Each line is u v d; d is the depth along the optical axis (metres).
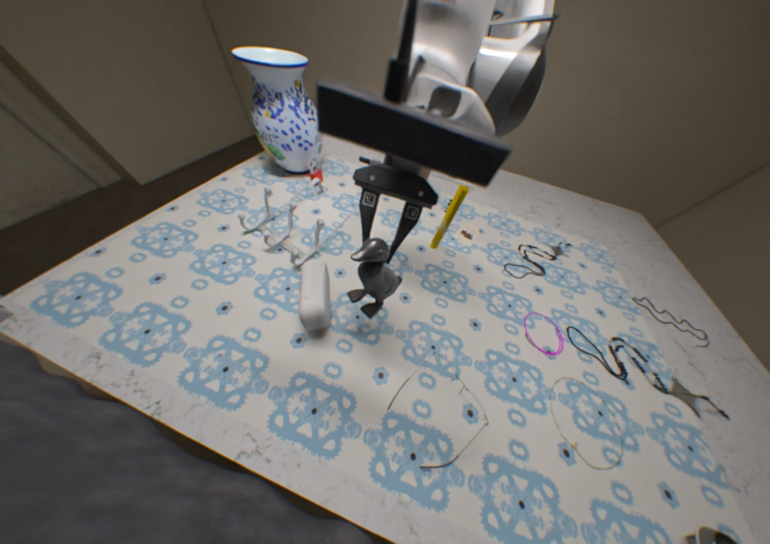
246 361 0.337
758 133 1.163
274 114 0.513
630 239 0.751
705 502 0.306
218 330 0.360
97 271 0.392
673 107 1.209
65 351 0.308
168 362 0.320
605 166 1.548
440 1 0.148
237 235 0.496
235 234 0.497
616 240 0.732
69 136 1.349
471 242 0.605
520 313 0.475
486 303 0.479
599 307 0.522
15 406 0.192
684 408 0.392
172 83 1.606
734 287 1.210
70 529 0.127
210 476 0.235
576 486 0.298
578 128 1.437
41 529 0.121
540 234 0.683
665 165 1.422
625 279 0.606
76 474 0.166
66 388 0.267
